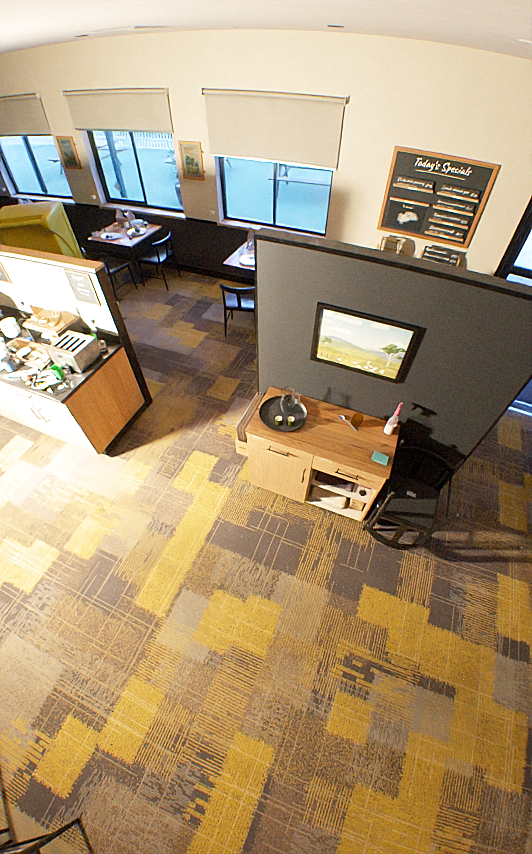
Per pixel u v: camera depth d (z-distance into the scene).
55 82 4.015
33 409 3.020
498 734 2.060
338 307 2.013
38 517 2.960
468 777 1.922
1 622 2.425
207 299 5.158
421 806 1.841
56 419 2.978
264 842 1.743
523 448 3.542
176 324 4.749
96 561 2.743
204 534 2.912
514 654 2.361
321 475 2.824
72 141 4.582
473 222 3.647
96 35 2.887
